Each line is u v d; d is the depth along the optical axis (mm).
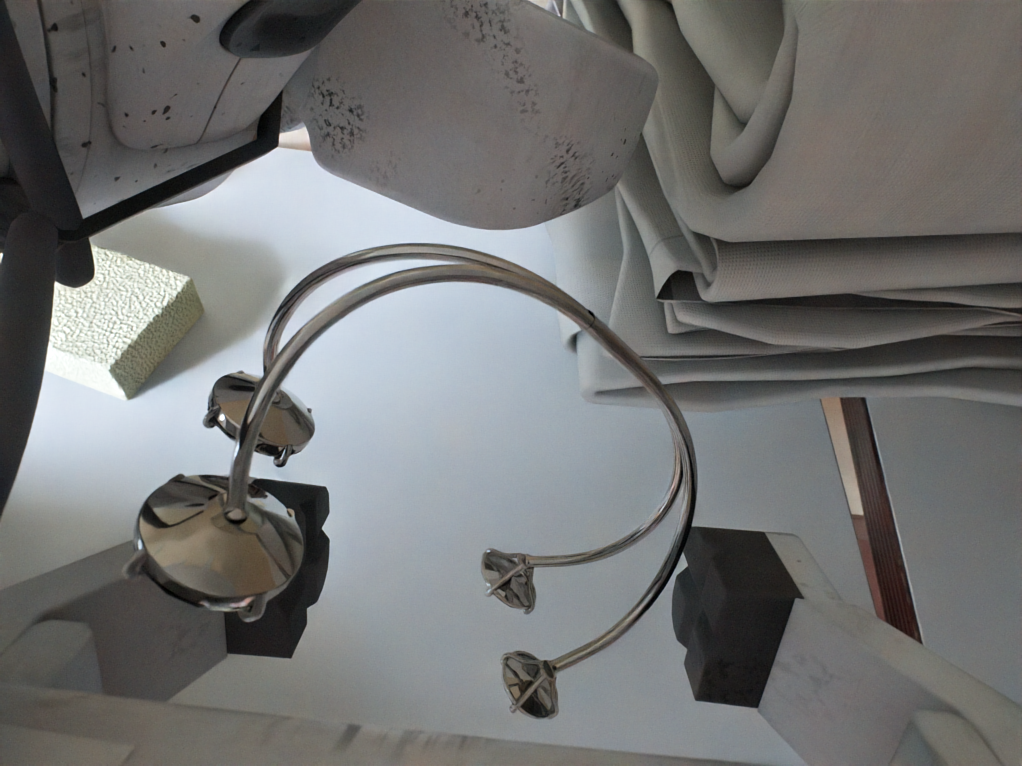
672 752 345
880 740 68
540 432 453
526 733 343
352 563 385
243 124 129
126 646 69
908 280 228
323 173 588
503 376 478
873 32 137
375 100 154
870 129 151
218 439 423
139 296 437
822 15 142
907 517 446
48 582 64
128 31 99
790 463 461
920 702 64
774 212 173
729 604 77
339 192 575
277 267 515
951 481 468
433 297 515
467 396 464
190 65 104
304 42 116
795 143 157
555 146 154
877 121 150
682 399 293
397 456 430
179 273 501
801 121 153
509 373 480
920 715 59
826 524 436
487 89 142
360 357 473
